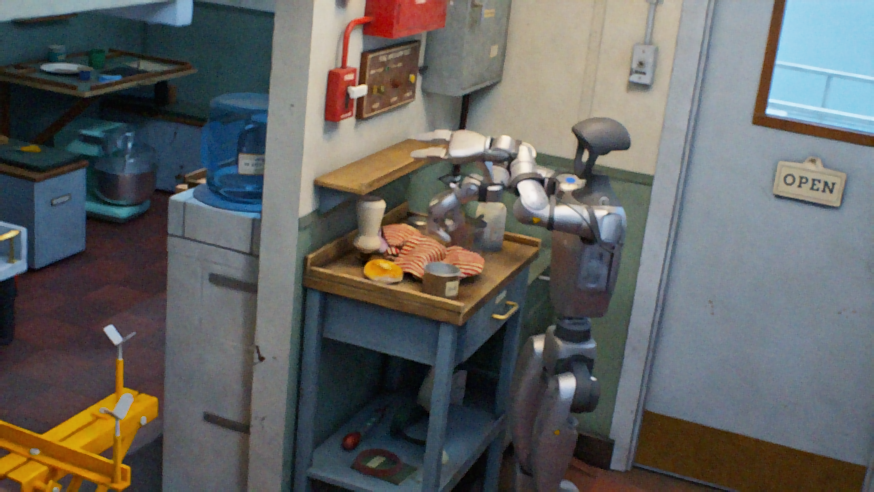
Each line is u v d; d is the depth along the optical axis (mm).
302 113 2621
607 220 2574
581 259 2677
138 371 4095
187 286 3010
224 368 3034
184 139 6032
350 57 2768
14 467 2516
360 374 3281
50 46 5530
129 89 6307
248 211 2904
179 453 3176
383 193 3148
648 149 3456
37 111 5715
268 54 6149
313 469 2957
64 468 2517
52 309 4536
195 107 6157
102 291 4773
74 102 5973
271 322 2807
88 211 5615
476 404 3766
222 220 2911
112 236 5437
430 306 2673
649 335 3603
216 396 3070
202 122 5963
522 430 3006
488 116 3625
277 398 2862
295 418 2927
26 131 5671
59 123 5402
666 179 3450
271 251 2753
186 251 2981
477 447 3115
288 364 2821
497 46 3418
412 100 3139
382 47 2919
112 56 5837
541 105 3549
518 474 3059
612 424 3732
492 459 3374
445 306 2656
